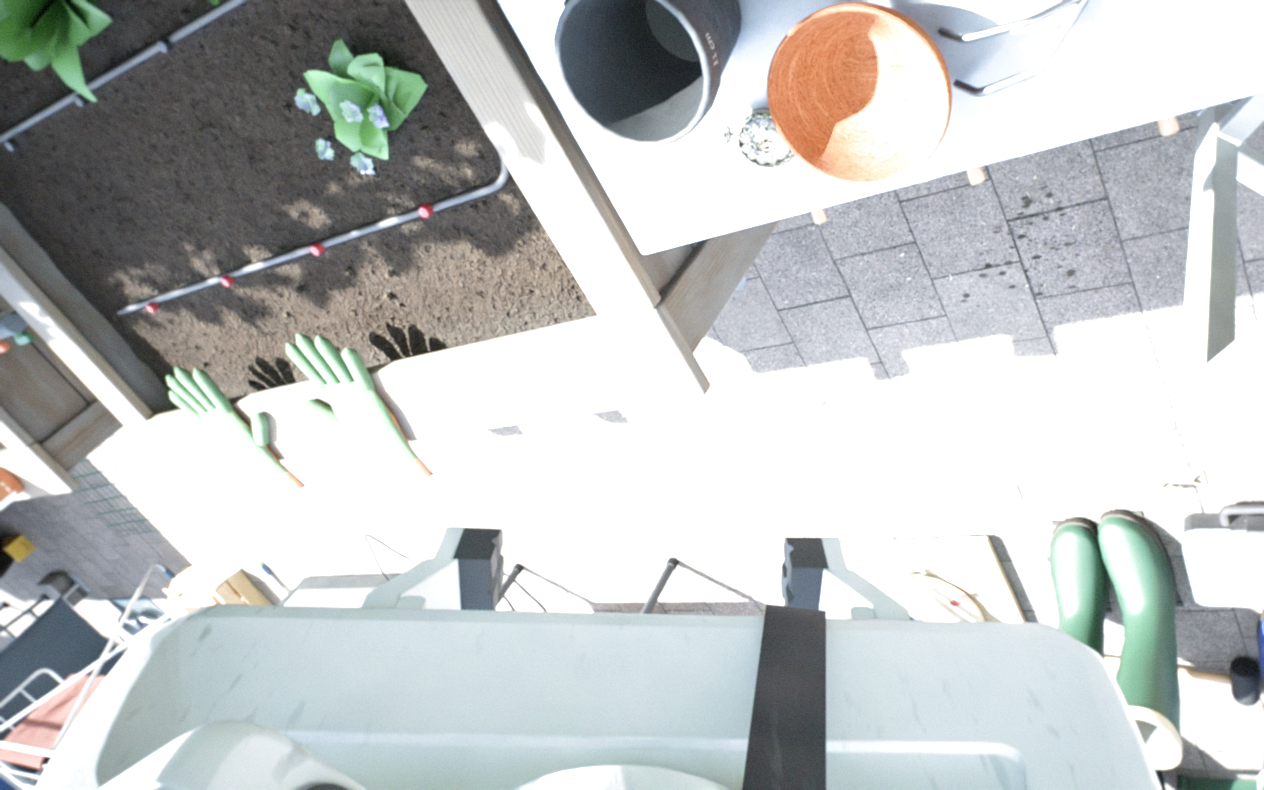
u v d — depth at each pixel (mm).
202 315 1390
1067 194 1570
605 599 2894
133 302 1426
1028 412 1870
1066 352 1755
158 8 1046
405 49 947
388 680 188
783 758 163
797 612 214
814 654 197
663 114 663
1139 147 1480
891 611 229
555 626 206
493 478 2719
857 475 2157
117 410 1528
